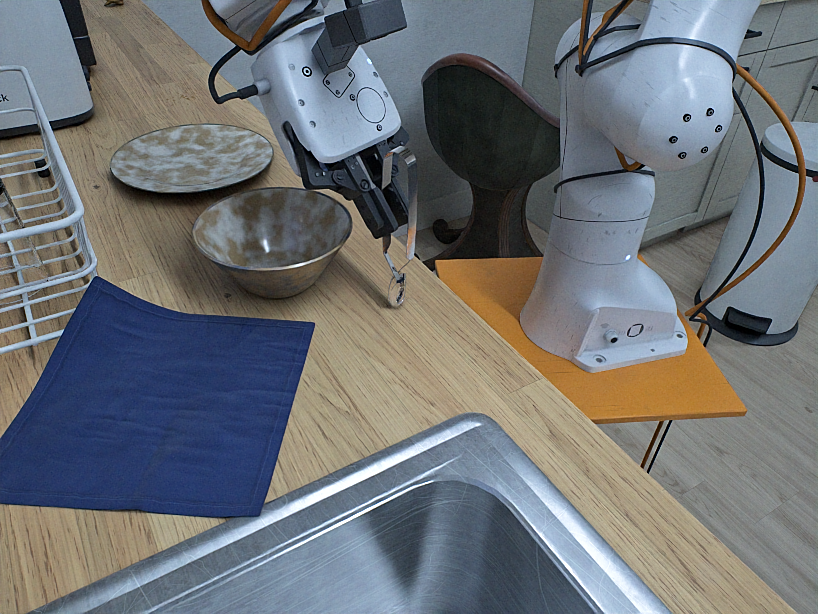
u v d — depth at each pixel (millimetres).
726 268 1965
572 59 680
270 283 557
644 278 791
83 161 813
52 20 815
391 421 487
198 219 588
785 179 1716
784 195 1734
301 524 413
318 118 491
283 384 512
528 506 429
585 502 436
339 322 578
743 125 2147
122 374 516
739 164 2294
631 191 697
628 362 808
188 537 406
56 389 500
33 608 367
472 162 1705
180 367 524
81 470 442
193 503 424
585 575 392
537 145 1634
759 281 1890
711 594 387
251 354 539
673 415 749
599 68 630
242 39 484
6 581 379
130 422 477
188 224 702
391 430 480
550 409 502
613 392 773
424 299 609
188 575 383
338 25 446
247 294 606
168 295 601
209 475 442
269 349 545
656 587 390
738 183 2369
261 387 509
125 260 644
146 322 560
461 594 519
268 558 396
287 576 415
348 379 521
